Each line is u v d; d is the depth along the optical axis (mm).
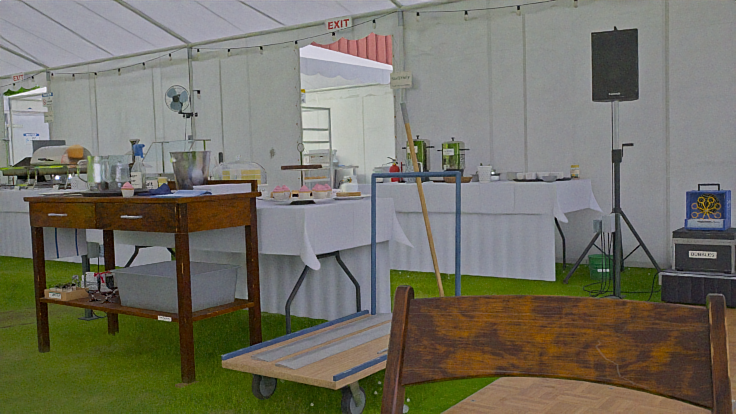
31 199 3861
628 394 2937
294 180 8173
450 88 6967
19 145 13052
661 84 5871
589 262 5691
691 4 5701
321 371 2732
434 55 7044
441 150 6703
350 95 11497
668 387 950
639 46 5950
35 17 8958
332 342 3164
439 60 7018
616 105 5492
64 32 9280
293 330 4292
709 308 947
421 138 6788
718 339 927
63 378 3438
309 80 11566
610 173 6152
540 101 6460
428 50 7074
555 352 1024
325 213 3655
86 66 10212
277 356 2947
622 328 1005
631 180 6059
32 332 4455
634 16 5955
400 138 7330
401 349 1053
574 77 6277
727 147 5630
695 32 5700
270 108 8302
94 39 9349
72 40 9506
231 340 4035
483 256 5913
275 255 4683
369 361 2773
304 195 3669
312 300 4512
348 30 7591
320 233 3630
